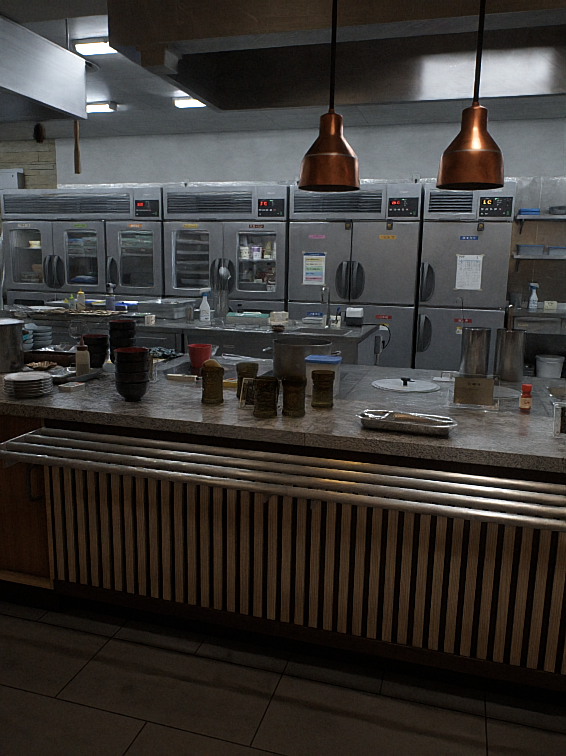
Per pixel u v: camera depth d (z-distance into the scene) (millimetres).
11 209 6501
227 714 1700
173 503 1939
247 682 1831
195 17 2014
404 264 5441
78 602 2187
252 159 6517
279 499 1832
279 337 3892
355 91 2830
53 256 6419
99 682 1818
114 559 2023
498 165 1610
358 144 6186
